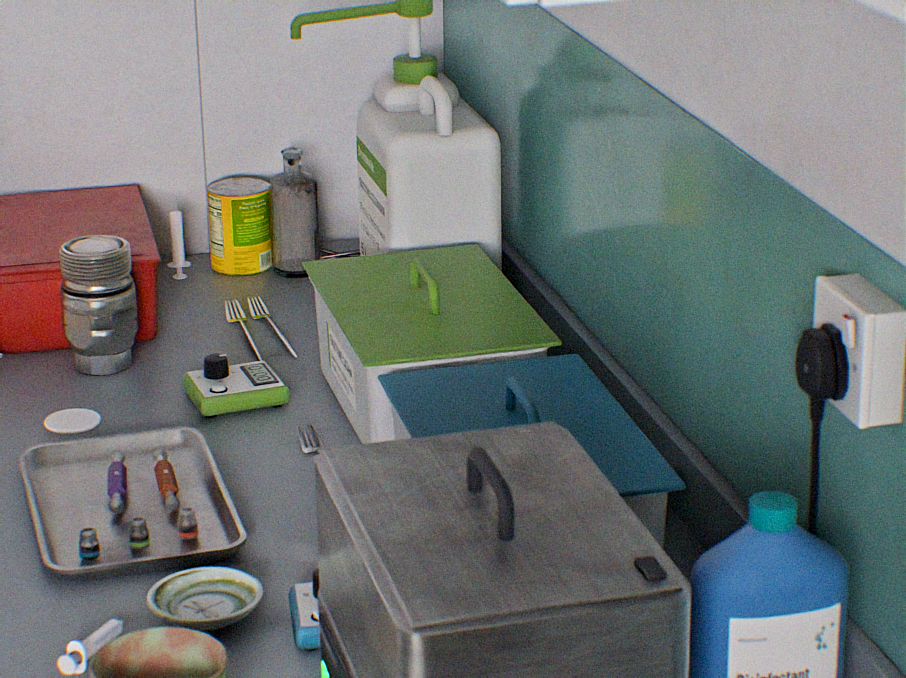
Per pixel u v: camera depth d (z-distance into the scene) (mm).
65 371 2343
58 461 2111
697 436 1951
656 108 1963
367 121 2430
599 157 2141
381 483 1547
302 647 1758
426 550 1447
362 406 2107
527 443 1608
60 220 2507
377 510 1506
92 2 2577
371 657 1457
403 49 2697
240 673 1734
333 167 2727
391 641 1382
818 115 1626
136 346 2409
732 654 1523
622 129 2063
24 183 2633
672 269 1968
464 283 2230
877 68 1519
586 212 2202
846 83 1572
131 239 2439
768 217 1733
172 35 2616
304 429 2162
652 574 1402
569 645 1380
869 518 1605
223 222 2601
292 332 2442
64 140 2627
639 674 1401
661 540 1801
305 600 1796
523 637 1369
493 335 2090
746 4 1740
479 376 1994
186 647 1690
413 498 1523
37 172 2632
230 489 2057
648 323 2050
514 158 2443
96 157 2645
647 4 1968
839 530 1662
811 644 1530
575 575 1411
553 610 1375
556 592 1389
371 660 1458
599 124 2130
